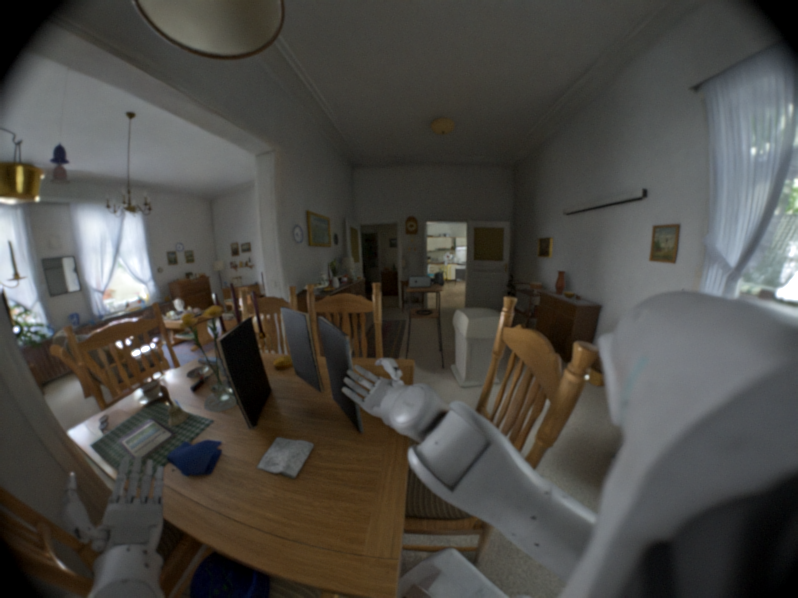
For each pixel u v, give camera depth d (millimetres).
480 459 185
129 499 131
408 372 938
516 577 521
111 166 1573
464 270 7886
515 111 2151
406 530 514
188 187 3349
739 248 562
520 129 2568
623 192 1517
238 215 4601
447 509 551
